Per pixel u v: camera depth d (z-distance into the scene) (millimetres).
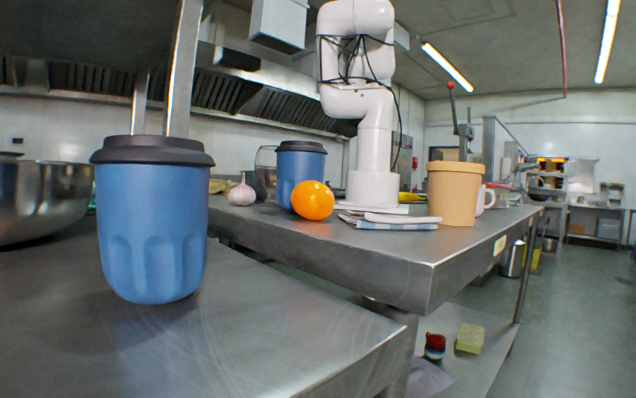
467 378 950
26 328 126
